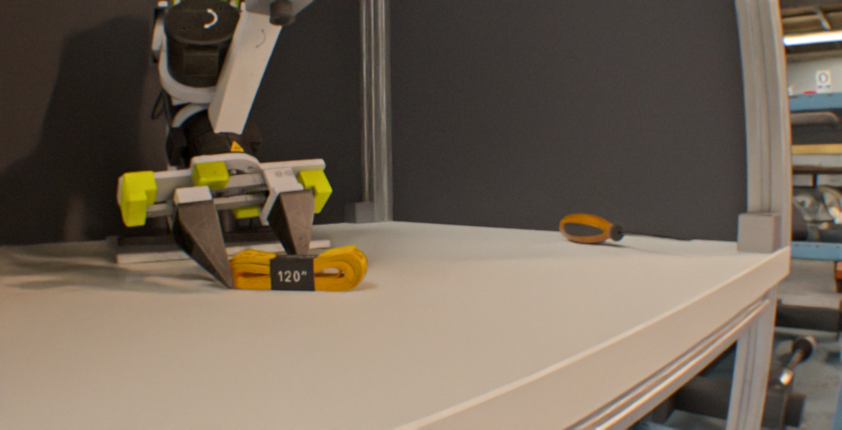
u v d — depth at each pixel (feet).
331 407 0.522
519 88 2.428
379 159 3.089
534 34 2.341
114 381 0.559
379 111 3.080
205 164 1.181
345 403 0.533
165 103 1.361
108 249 1.884
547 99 2.315
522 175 2.445
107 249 1.884
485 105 2.591
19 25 1.904
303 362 0.664
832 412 3.621
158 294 1.073
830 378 4.333
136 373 0.592
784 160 1.471
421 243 1.996
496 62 2.521
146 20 2.307
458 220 2.770
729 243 1.697
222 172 1.192
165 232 1.920
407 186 3.061
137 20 2.278
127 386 0.548
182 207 1.091
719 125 1.743
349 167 3.114
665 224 1.930
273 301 1.026
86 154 2.163
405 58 3.021
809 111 2.953
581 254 1.590
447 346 0.729
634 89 1.994
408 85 3.012
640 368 0.787
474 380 0.595
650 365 0.812
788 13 14.148
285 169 1.332
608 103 2.088
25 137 1.969
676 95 1.862
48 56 2.012
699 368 1.068
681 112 1.853
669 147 1.901
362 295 1.082
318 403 0.532
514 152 2.473
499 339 0.754
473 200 2.684
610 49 2.059
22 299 0.958
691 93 1.815
